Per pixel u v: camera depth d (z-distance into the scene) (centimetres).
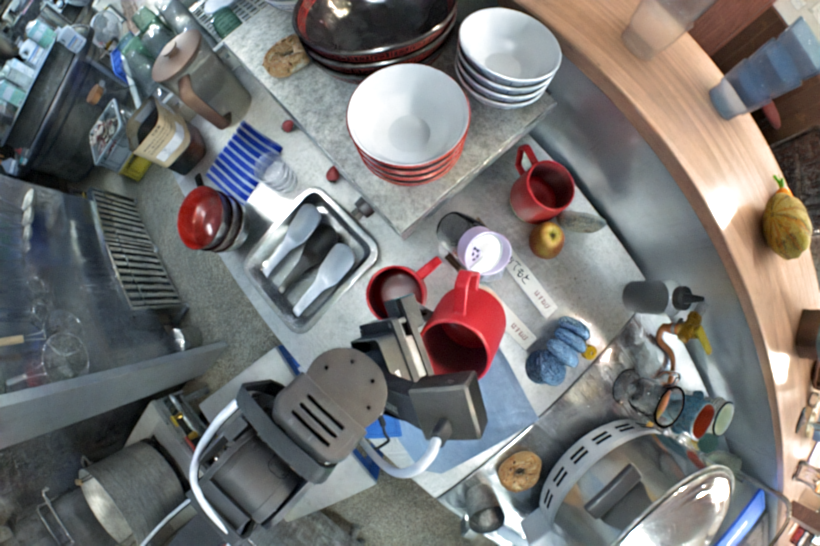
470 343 39.9
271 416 19.3
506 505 50.5
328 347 51.7
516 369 51.5
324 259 52.1
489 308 33.1
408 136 33.1
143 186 134.6
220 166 52.5
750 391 35.7
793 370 26.3
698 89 27.9
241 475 16.7
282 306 49.9
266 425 17.7
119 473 57.9
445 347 37.7
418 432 50.9
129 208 124.1
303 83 40.2
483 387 51.2
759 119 113.9
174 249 133.1
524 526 45.6
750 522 32.5
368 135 31.2
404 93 31.5
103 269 97.9
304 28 28.7
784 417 25.9
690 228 34.3
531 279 51.5
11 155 63.4
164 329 121.2
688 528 22.5
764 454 34.6
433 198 39.4
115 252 99.0
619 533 25.0
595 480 36.3
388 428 50.9
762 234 27.1
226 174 52.5
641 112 27.8
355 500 128.4
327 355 19.7
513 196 48.6
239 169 52.5
